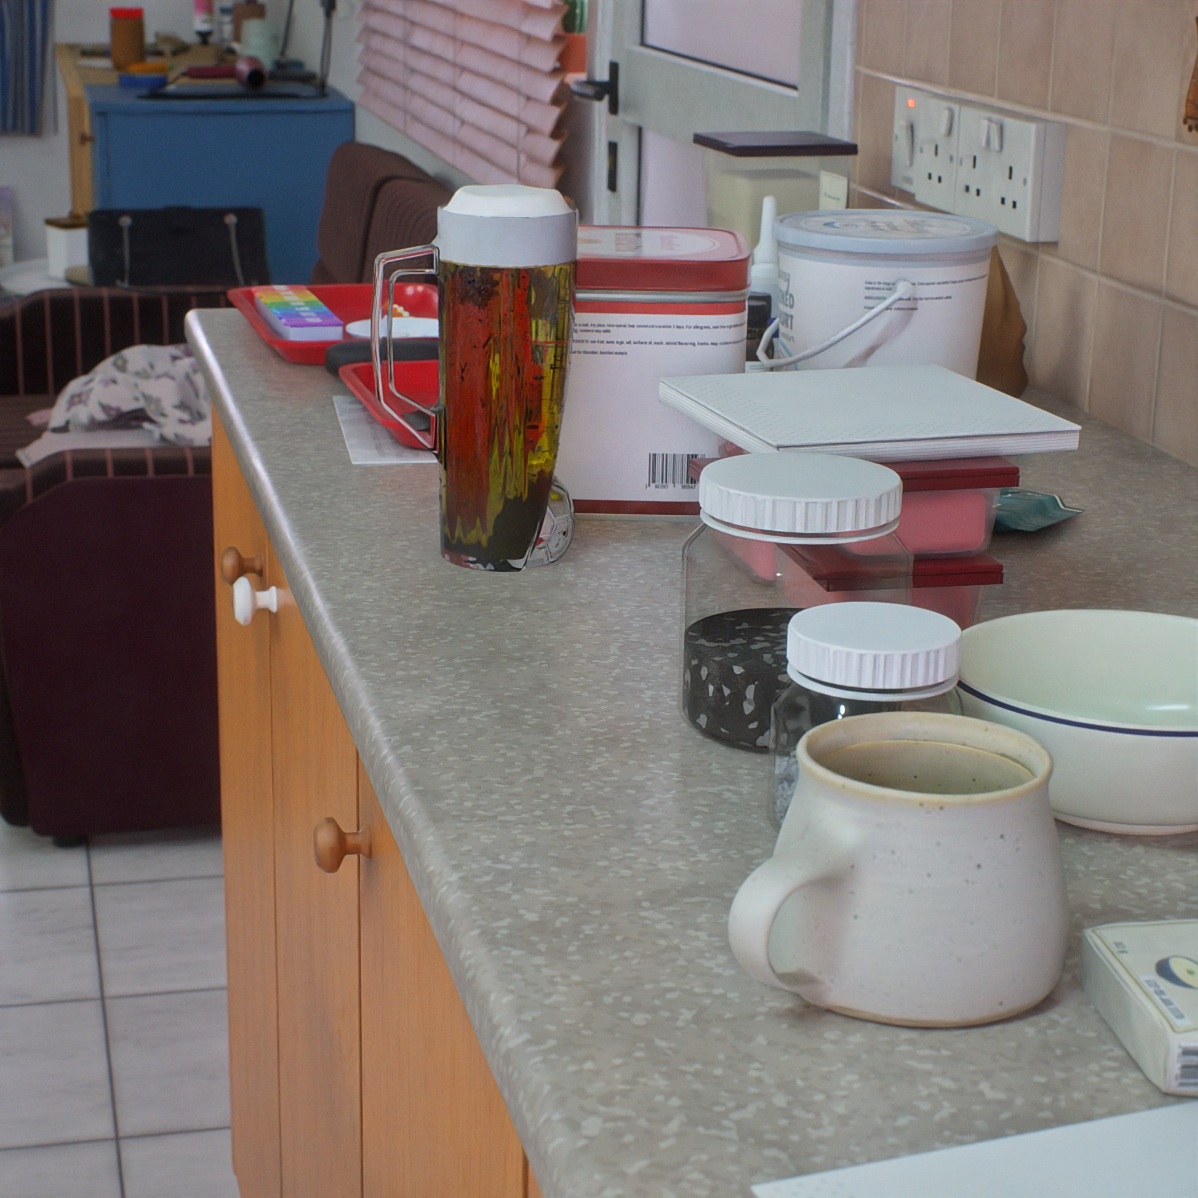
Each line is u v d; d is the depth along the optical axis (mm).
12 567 3185
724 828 995
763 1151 743
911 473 1181
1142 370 1696
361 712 1136
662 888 935
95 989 2943
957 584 1202
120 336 4426
